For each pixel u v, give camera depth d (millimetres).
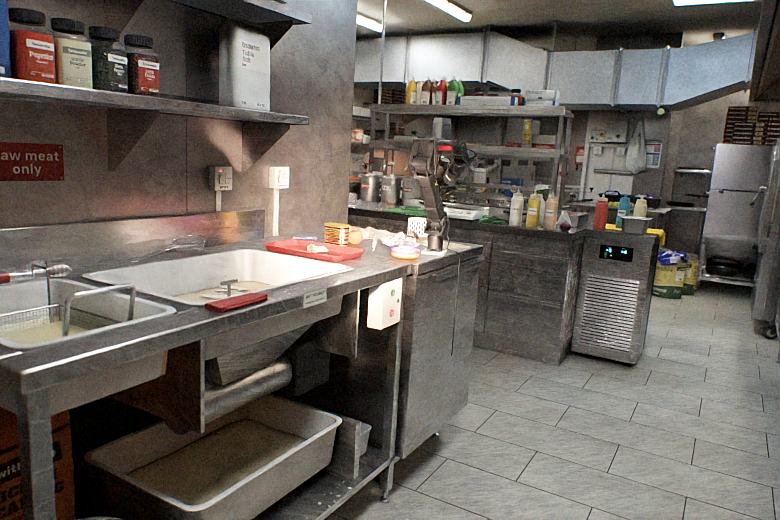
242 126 2218
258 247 2163
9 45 1341
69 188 1678
